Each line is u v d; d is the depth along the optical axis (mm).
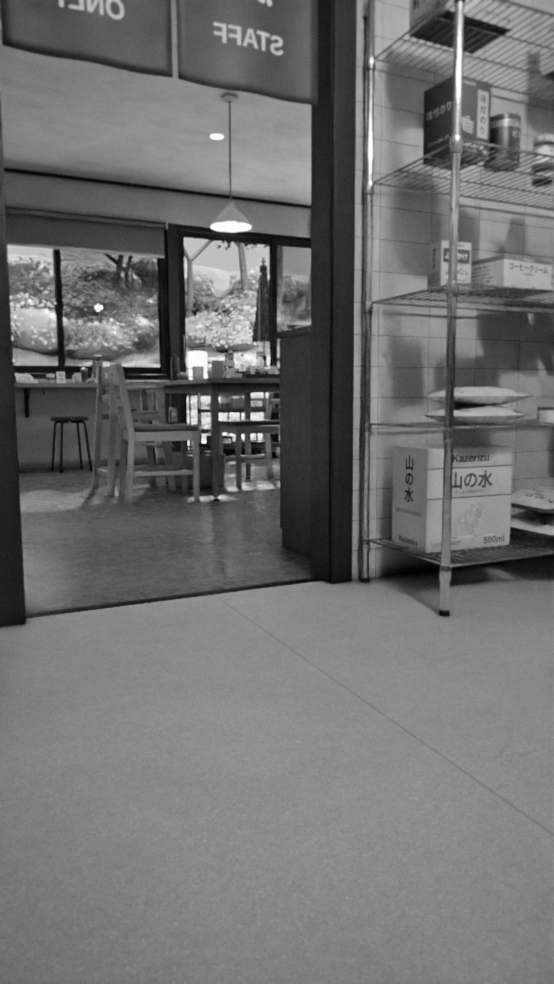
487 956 763
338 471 2263
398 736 1261
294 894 860
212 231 6679
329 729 1289
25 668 1590
